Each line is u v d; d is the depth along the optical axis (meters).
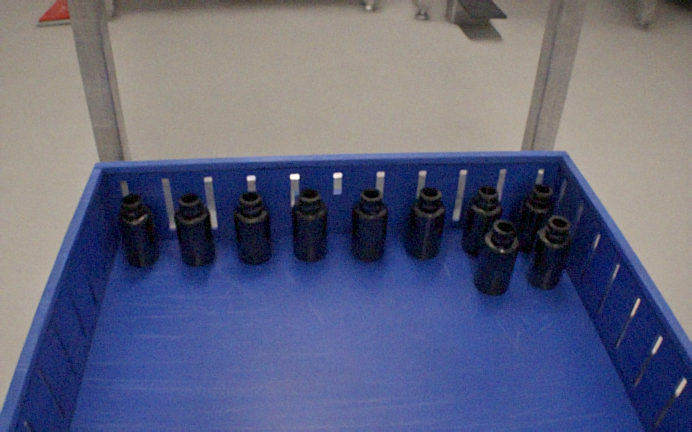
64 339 0.372
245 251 0.491
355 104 1.126
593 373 0.416
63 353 0.368
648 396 0.373
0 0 1.682
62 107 1.106
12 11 1.588
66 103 1.119
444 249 0.523
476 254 0.513
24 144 0.996
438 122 1.081
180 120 1.066
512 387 0.407
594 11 1.669
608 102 1.181
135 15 1.521
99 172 0.468
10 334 0.658
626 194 0.920
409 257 0.514
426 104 1.135
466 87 1.202
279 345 0.434
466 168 0.505
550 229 0.458
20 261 0.759
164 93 1.151
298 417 0.386
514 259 0.459
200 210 0.475
